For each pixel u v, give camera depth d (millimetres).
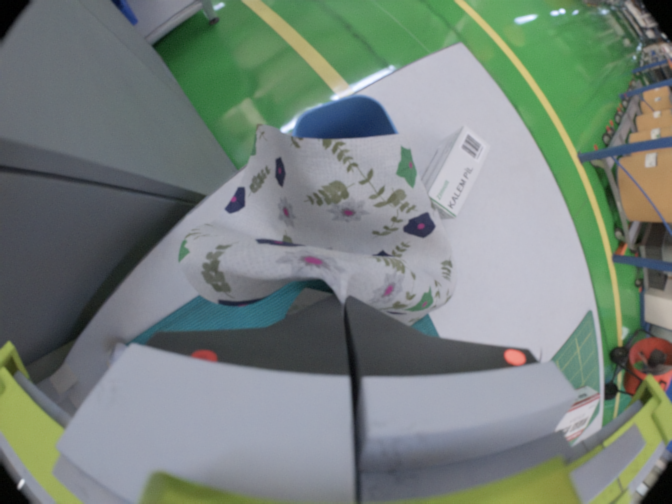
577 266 299
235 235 141
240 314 271
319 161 160
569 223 293
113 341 265
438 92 269
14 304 122
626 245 1126
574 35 1053
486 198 281
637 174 787
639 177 773
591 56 1076
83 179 142
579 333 307
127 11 593
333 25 982
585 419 273
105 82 199
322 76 1001
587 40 1064
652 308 1102
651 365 842
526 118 1071
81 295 270
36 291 156
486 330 293
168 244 263
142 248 341
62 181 116
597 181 1132
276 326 61
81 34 148
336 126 208
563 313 303
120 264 317
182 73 954
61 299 221
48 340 245
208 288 119
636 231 1031
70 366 261
